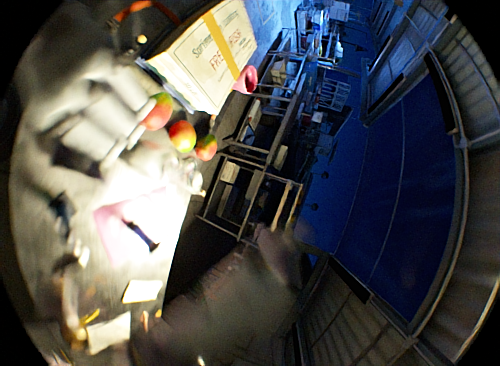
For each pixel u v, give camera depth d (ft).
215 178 8.174
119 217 1.178
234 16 0.920
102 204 0.978
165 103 1.060
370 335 2.729
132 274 1.465
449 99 1.360
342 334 4.004
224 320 0.240
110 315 1.029
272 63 7.453
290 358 6.022
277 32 7.408
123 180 1.154
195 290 8.585
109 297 1.068
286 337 8.325
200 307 0.271
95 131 0.202
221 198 7.845
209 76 1.148
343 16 8.877
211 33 0.865
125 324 1.260
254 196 6.407
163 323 4.886
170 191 1.853
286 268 0.366
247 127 7.366
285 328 8.195
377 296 3.515
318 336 5.215
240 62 1.434
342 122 38.854
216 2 0.707
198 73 1.020
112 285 1.136
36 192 0.313
